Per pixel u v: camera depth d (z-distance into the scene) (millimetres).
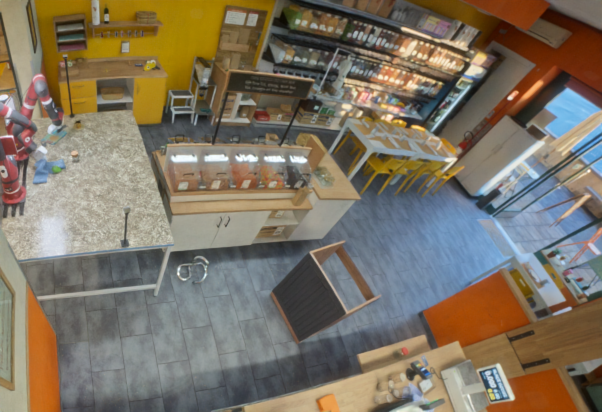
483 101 2981
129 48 3518
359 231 3266
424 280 2888
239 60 3444
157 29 3159
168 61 3727
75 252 2093
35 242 2146
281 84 1798
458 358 1544
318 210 2602
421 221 3375
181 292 2927
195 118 4164
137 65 3554
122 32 3217
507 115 2685
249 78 1773
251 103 3901
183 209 2520
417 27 2483
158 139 4089
